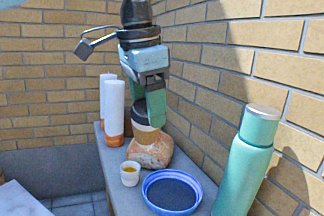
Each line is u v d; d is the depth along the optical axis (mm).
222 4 498
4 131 900
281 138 369
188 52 691
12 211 429
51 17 823
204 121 632
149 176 557
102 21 947
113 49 1031
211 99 591
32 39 820
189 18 665
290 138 349
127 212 444
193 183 558
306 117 316
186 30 692
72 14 864
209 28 566
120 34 242
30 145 995
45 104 964
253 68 433
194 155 700
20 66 838
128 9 228
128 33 235
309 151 311
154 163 606
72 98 1024
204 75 613
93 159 1220
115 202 471
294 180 340
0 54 773
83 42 237
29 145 993
